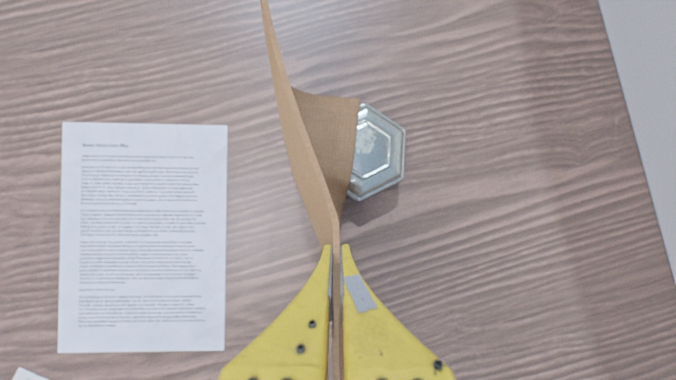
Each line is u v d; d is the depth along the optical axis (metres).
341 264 0.128
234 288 0.349
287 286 0.352
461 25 0.366
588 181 0.371
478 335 0.362
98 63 0.345
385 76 0.360
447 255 0.361
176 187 0.347
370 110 0.308
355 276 0.117
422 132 0.362
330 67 0.357
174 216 0.346
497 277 0.364
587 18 0.374
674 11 0.306
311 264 0.353
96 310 0.341
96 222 0.342
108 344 0.341
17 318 0.337
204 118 0.350
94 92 0.344
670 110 0.332
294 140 0.188
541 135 0.369
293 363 0.080
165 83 0.348
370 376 0.076
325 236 0.197
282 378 0.076
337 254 0.139
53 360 0.338
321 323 0.094
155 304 0.344
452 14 0.365
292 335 0.090
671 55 0.318
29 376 0.336
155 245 0.345
